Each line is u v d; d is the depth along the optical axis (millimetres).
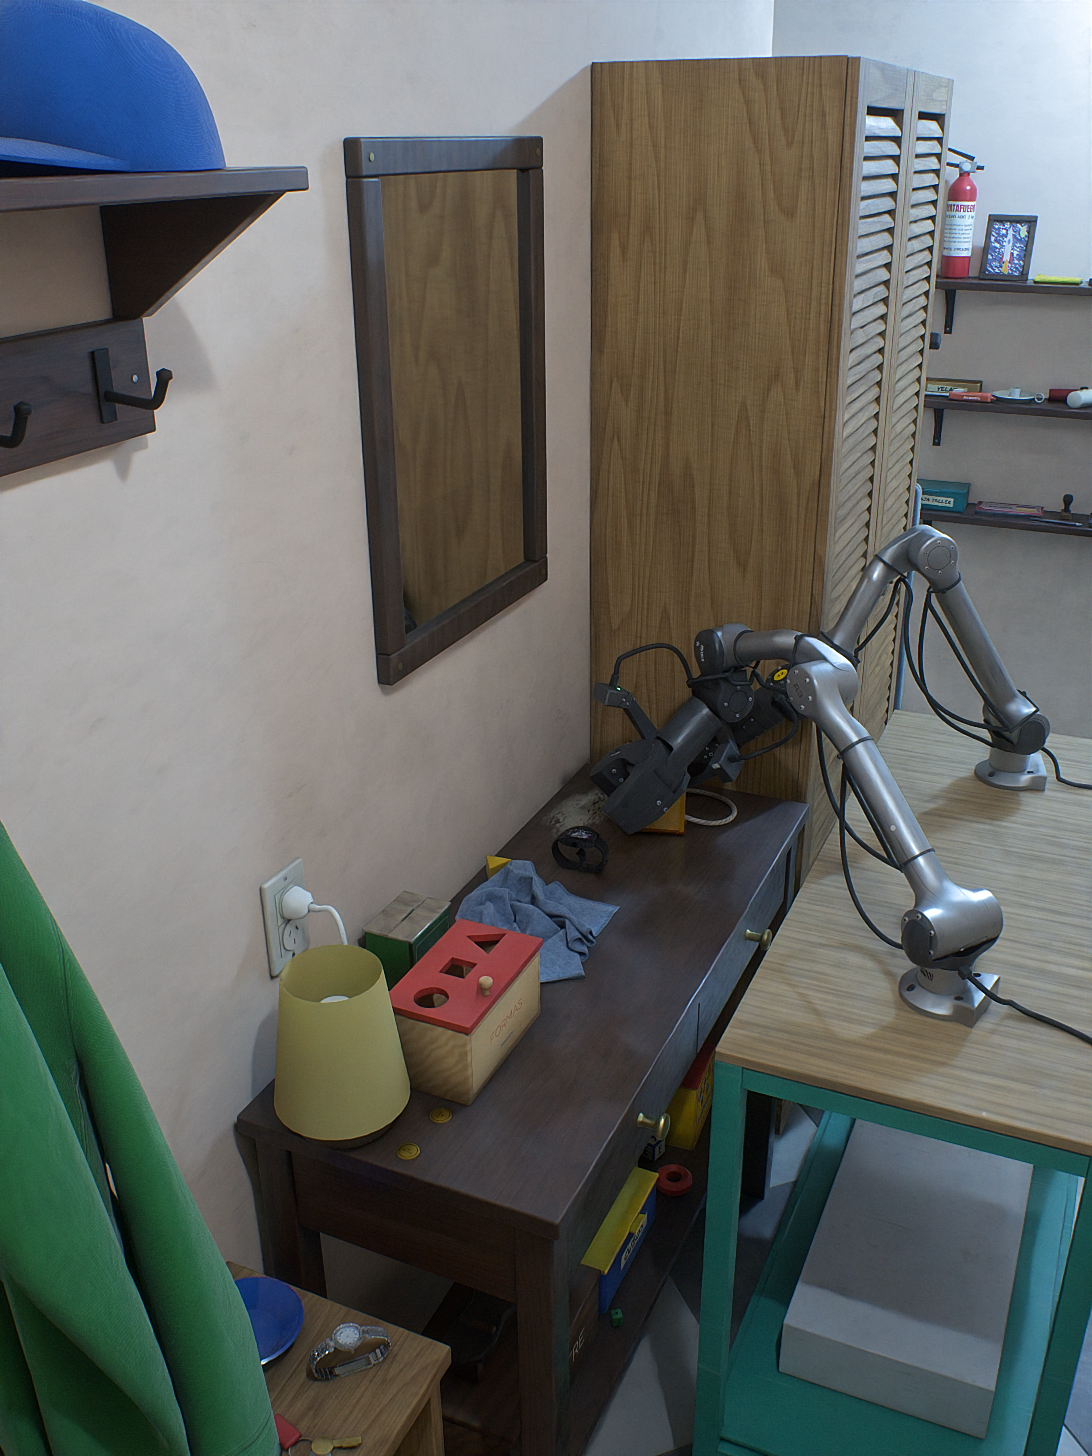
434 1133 1444
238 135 1228
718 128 1853
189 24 1144
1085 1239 1437
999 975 1676
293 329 1357
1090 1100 1454
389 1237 1467
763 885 1929
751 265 1906
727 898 1886
